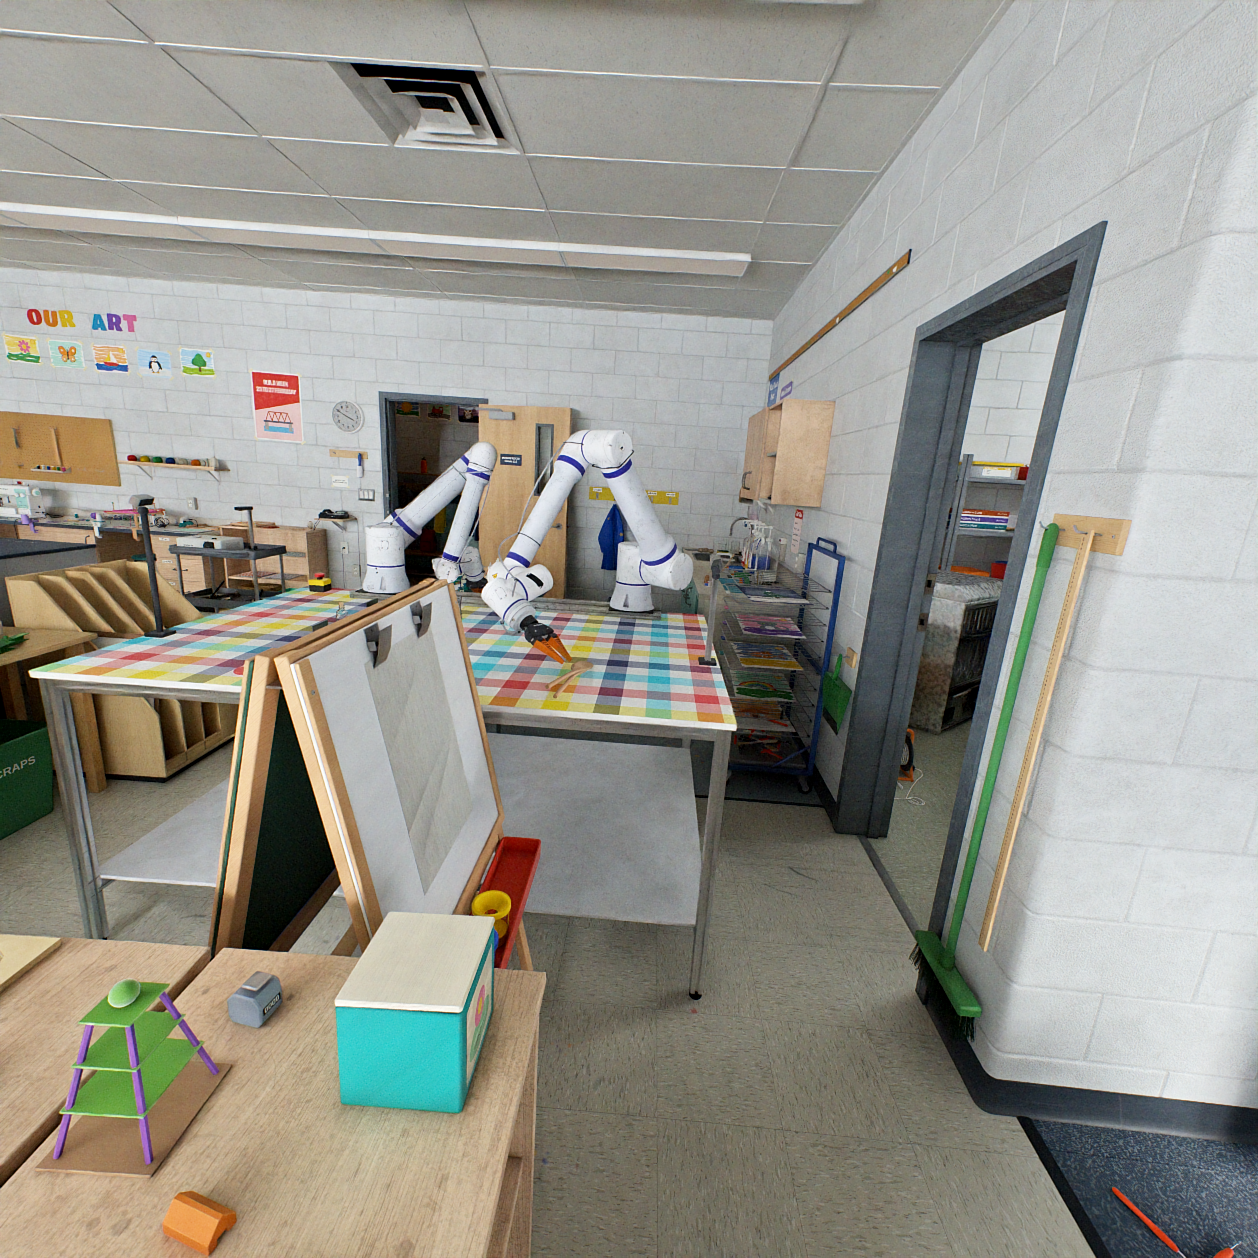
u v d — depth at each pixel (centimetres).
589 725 163.4
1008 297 170.2
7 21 224.2
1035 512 149.7
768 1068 163.6
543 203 333.3
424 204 345.8
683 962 196.6
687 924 181.2
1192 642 125.4
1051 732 139.2
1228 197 107.1
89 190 367.0
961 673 392.5
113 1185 53.1
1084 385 137.2
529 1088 78.6
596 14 196.0
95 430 584.8
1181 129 117.5
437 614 137.3
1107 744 131.6
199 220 394.0
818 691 321.5
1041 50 165.4
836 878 243.6
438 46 216.1
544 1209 130.1
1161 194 120.7
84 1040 53.8
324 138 283.9
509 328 549.9
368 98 252.8
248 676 85.0
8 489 565.4
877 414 264.4
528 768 267.3
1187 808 134.5
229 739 323.3
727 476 573.9
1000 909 153.7
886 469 249.2
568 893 190.4
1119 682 128.1
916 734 393.4
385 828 102.9
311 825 119.9
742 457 569.1
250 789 89.5
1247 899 139.3
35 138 308.1
